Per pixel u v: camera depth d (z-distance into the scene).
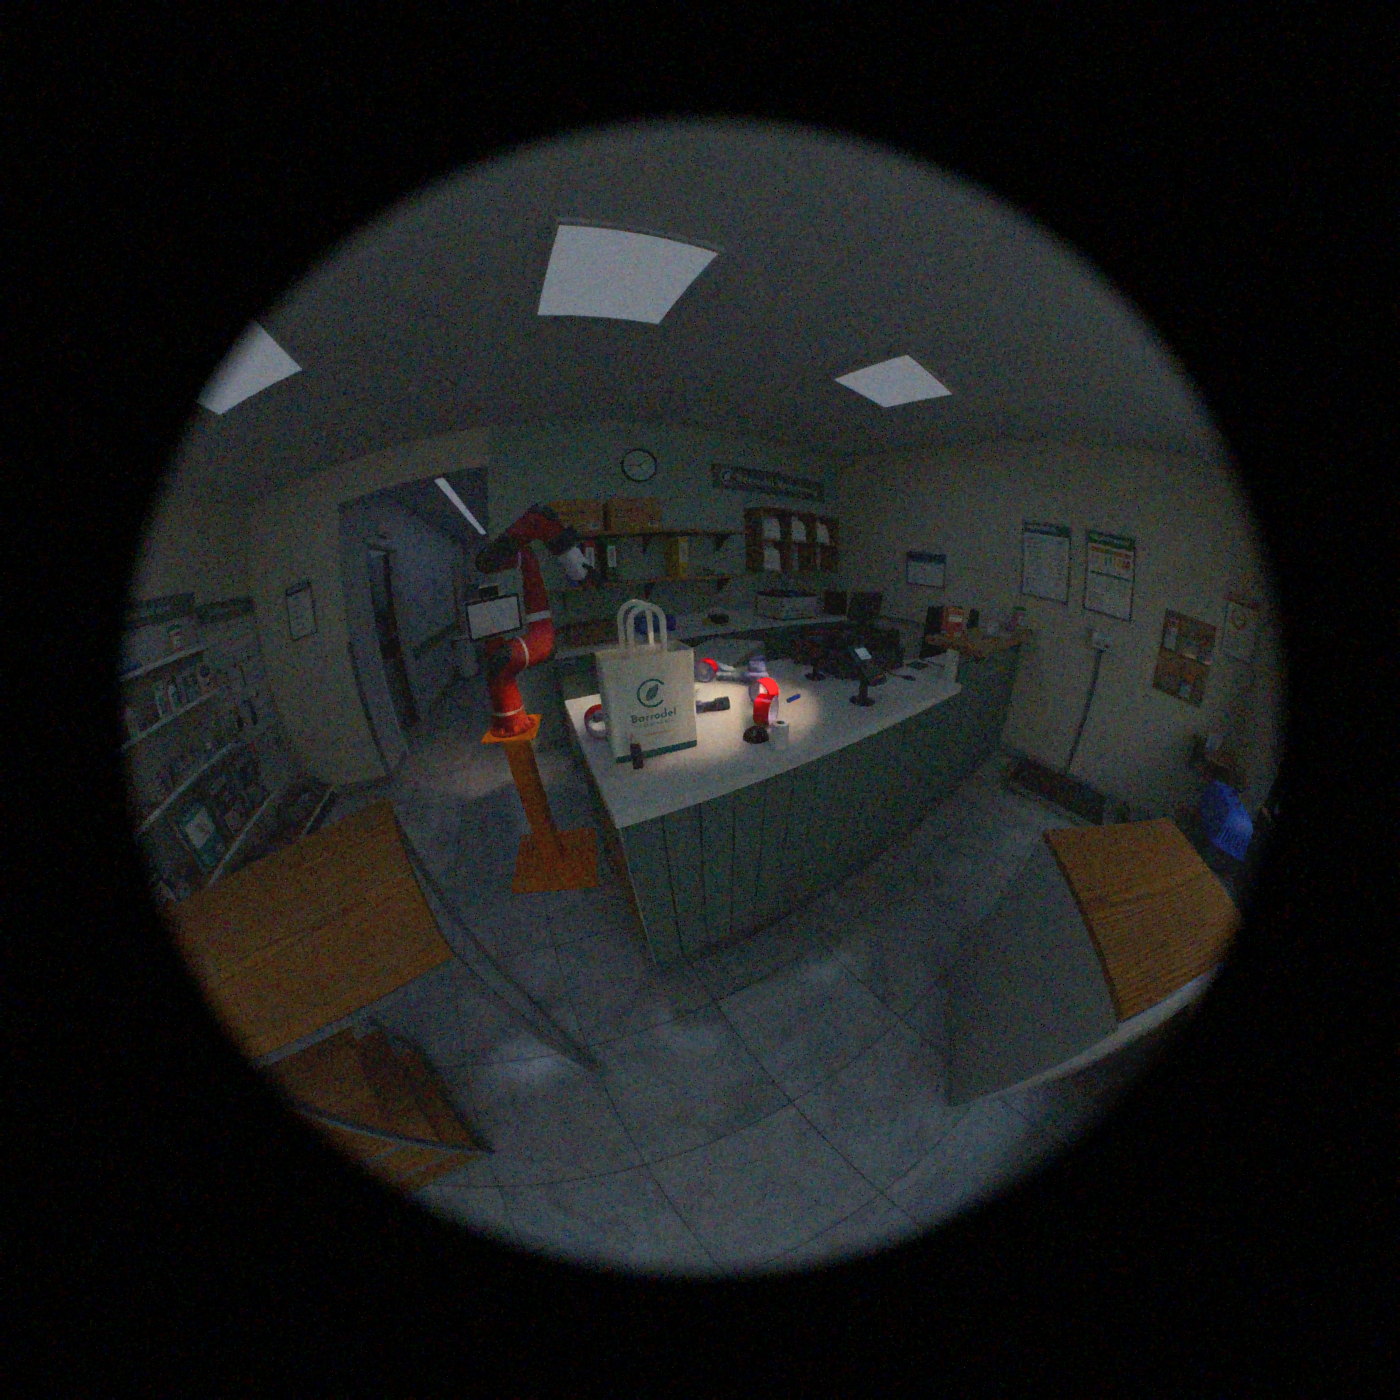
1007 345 0.596
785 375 1.542
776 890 1.181
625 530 2.322
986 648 1.266
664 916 0.943
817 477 3.241
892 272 0.470
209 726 0.602
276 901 0.216
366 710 1.950
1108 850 0.447
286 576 1.251
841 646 1.458
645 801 0.740
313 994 0.130
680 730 0.930
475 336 0.762
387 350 0.545
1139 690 1.122
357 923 0.275
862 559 3.412
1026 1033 0.309
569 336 1.001
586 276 0.580
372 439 1.201
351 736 1.911
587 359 1.256
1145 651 1.038
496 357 0.995
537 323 0.829
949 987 0.804
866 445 2.633
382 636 4.596
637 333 1.079
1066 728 1.768
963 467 2.050
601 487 2.379
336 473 1.245
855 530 3.378
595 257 0.482
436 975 0.287
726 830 0.935
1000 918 0.695
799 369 1.445
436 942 0.302
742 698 1.286
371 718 2.007
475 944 0.772
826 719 1.090
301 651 1.500
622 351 1.234
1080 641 1.568
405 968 0.250
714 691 1.364
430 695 3.735
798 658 1.708
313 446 0.831
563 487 2.246
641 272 0.609
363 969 0.212
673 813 0.828
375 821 0.501
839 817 1.211
